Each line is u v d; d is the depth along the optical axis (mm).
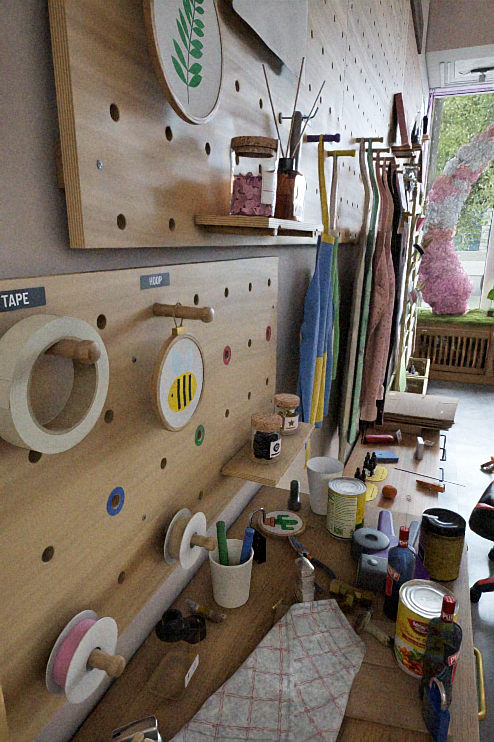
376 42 1775
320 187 1095
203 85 565
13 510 409
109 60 459
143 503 603
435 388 4985
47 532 450
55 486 453
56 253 474
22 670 439
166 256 662
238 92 731
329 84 1219
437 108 6338
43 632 459
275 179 665
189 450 706
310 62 1051
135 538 594
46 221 457
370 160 1640
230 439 852
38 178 443
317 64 1102
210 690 636
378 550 860
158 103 541
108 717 599
